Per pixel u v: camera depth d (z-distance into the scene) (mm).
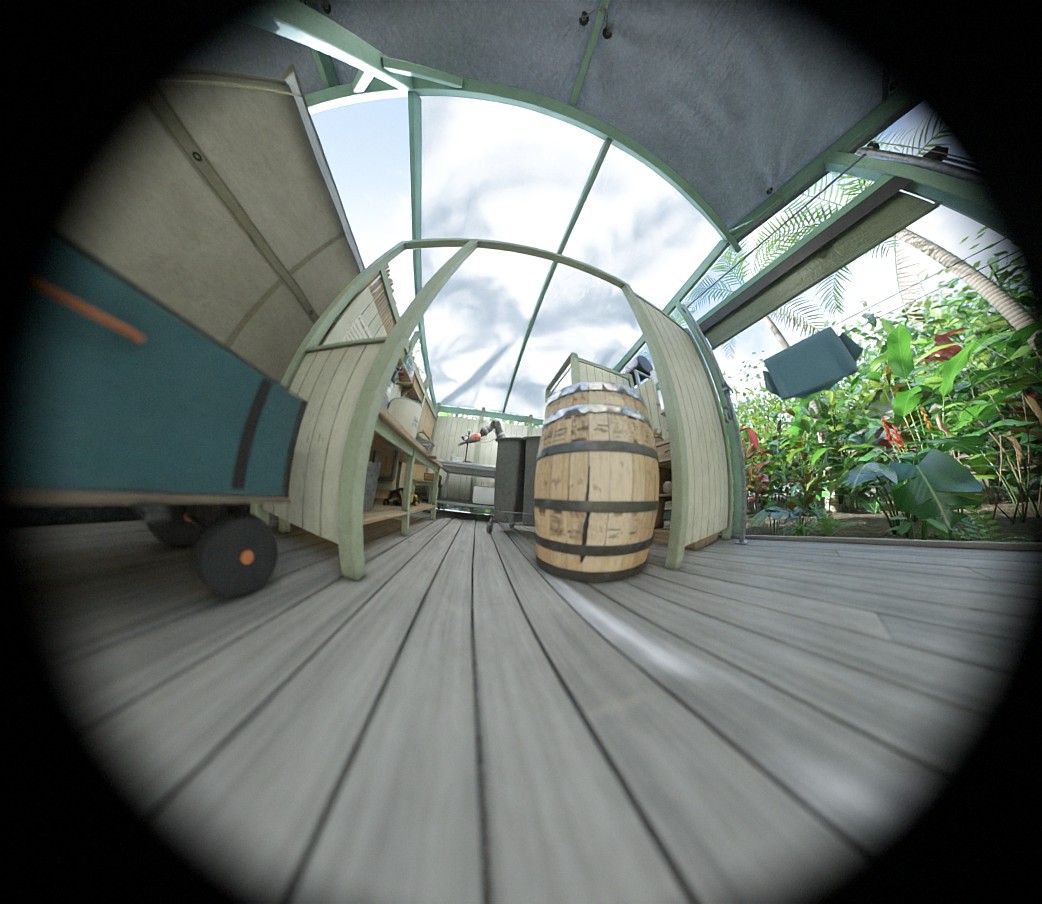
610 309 1807
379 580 413
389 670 123
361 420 437
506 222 847
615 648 249
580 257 1216
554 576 747
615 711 89
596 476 719
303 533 421
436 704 93
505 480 1762
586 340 2360
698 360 1141
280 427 186
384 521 1269
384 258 555
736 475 918
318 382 410
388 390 775
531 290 1710
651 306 1102
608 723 72
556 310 1962
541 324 2210
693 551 827
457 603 435
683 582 484
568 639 304
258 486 128
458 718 80
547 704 120
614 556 660
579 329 2202
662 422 1786
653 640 235
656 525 1301
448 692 122
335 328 504
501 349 2634
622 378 2313
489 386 3469
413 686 111
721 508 856
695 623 234
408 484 1105
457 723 72
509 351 2692
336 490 398
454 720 75
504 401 3960
